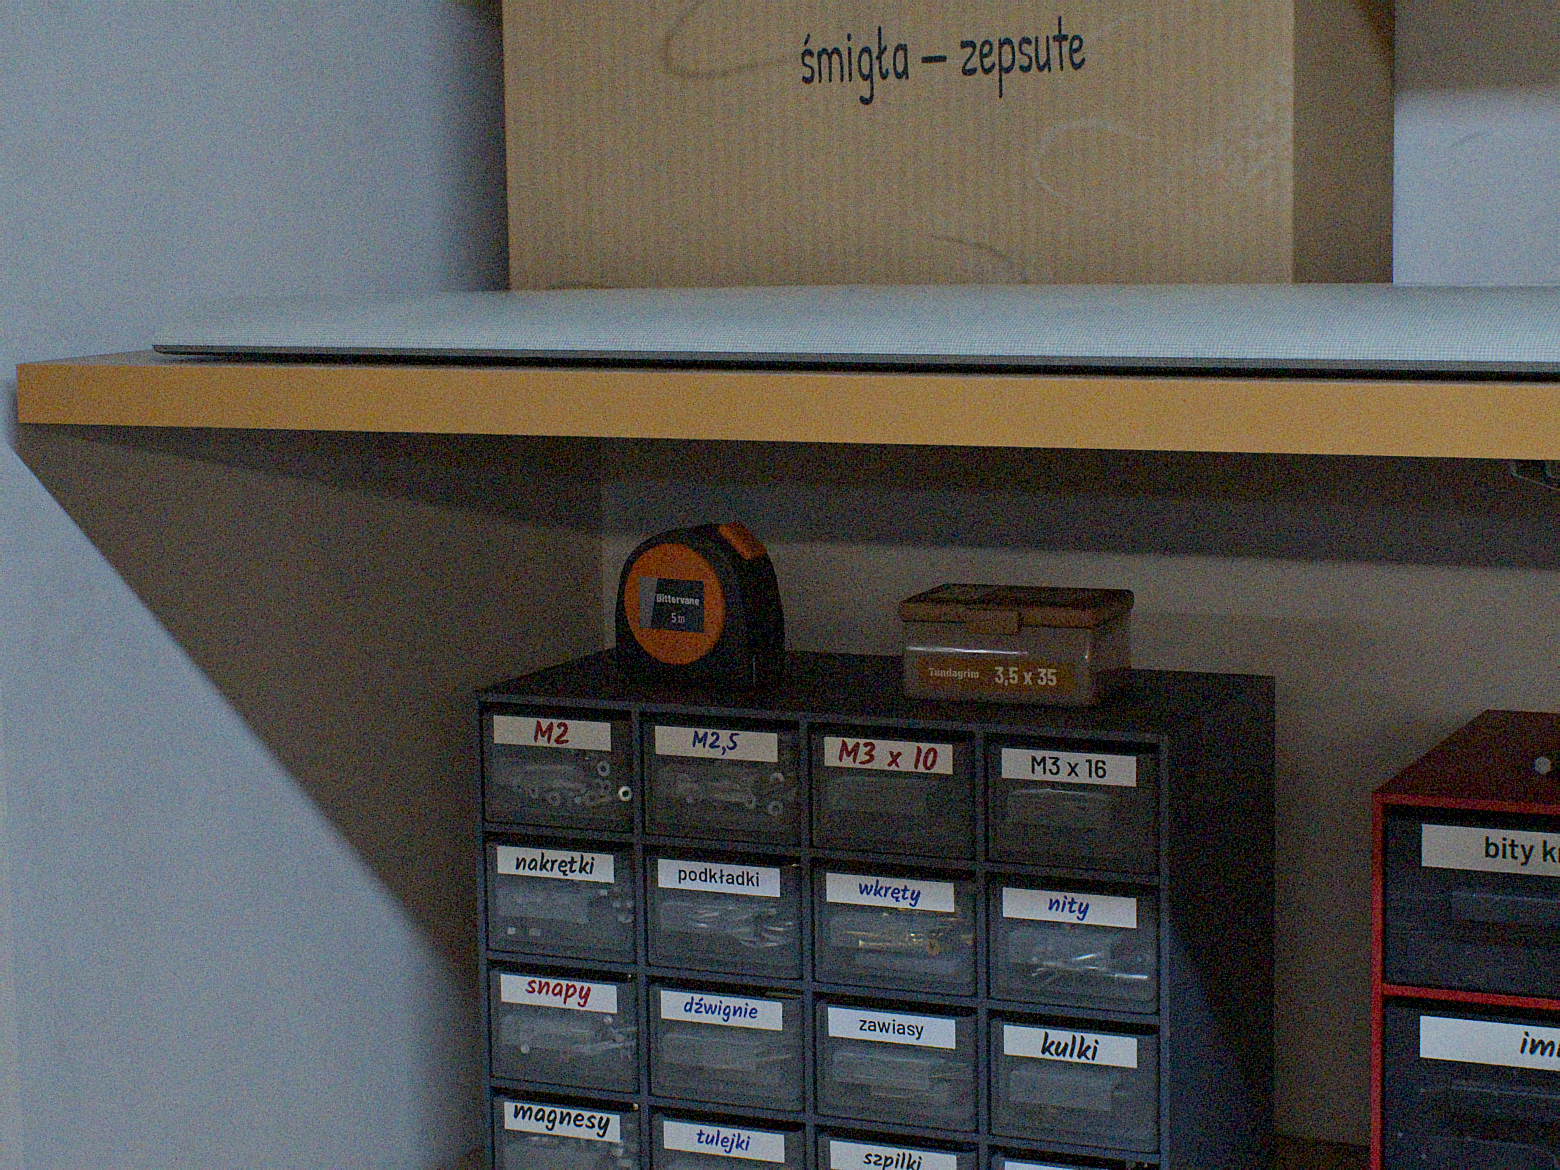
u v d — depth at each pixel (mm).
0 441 1189
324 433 1386
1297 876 1493
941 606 1331
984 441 1026
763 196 1347
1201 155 1272
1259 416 988
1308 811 1487
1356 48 1343
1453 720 1455
